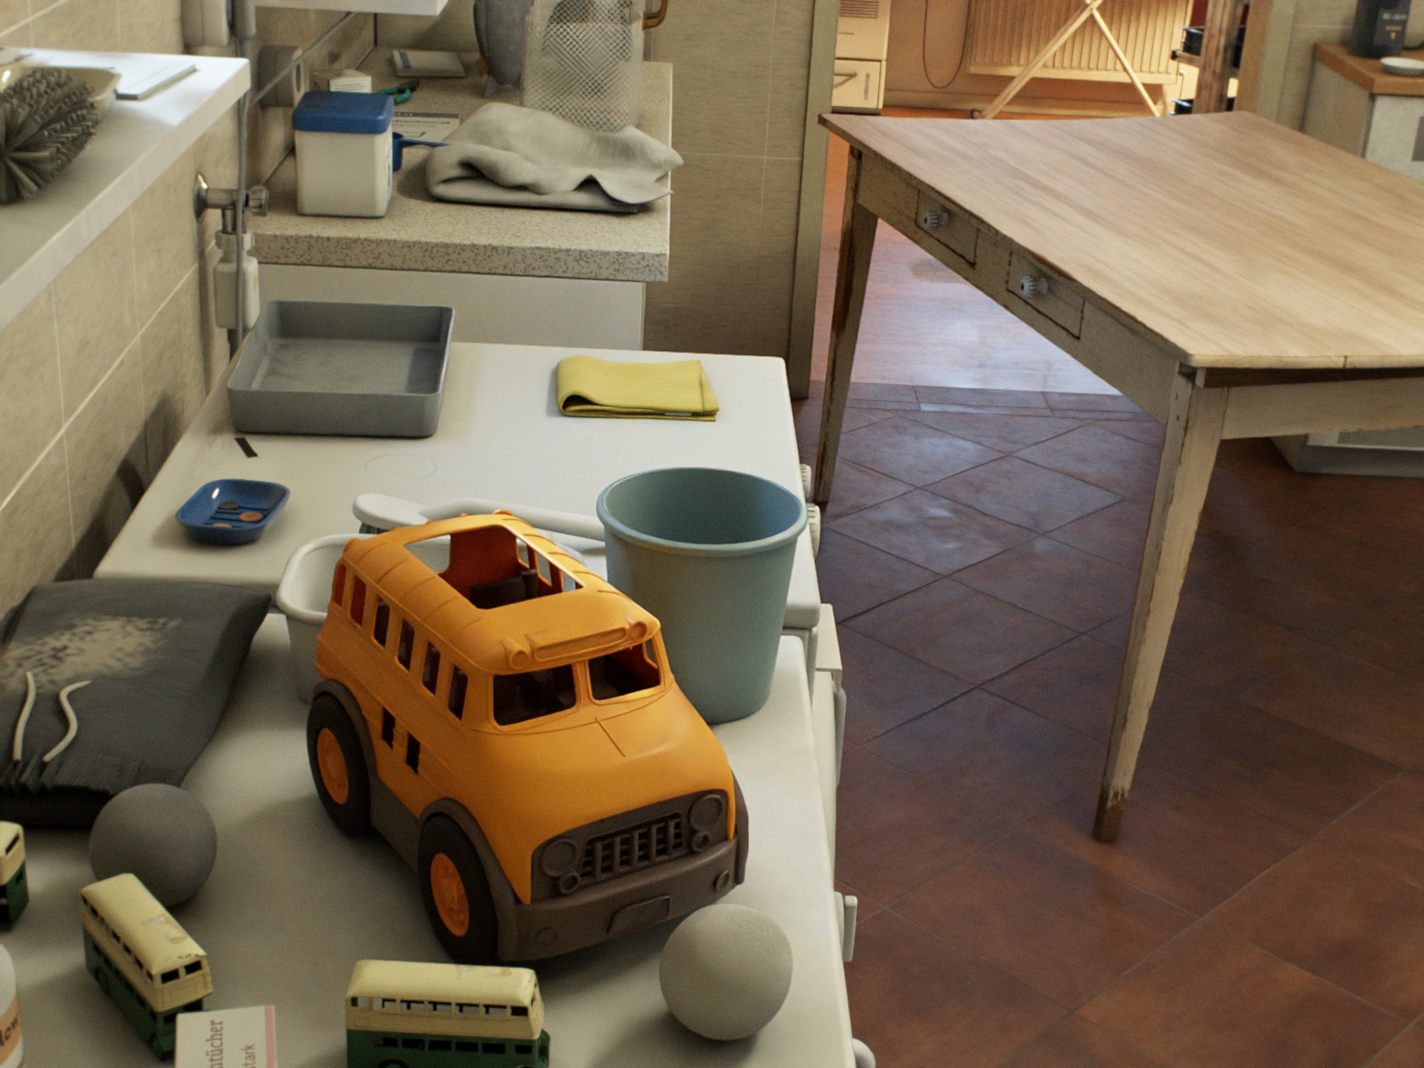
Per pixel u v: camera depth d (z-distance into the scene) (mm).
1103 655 3378
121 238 1831
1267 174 3467
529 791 1034
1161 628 2701
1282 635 3491
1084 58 7483
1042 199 3194
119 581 1410
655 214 2454
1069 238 2964
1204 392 2564
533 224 2379
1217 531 3910
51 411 1639
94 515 1782
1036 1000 2480
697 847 1090
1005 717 3156
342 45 3045
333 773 1188
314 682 1331
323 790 1207
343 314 2009
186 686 1291
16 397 1547
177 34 2008
